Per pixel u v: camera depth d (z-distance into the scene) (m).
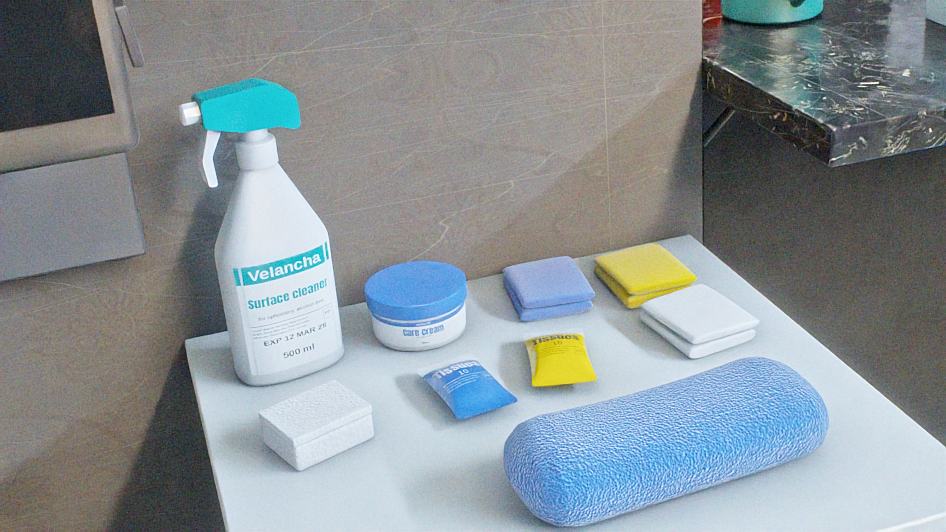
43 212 1.054
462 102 1.170
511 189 1.219
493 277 1.238
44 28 0.645
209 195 1.135
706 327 1.070
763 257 1.625
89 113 0.668
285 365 1.079
